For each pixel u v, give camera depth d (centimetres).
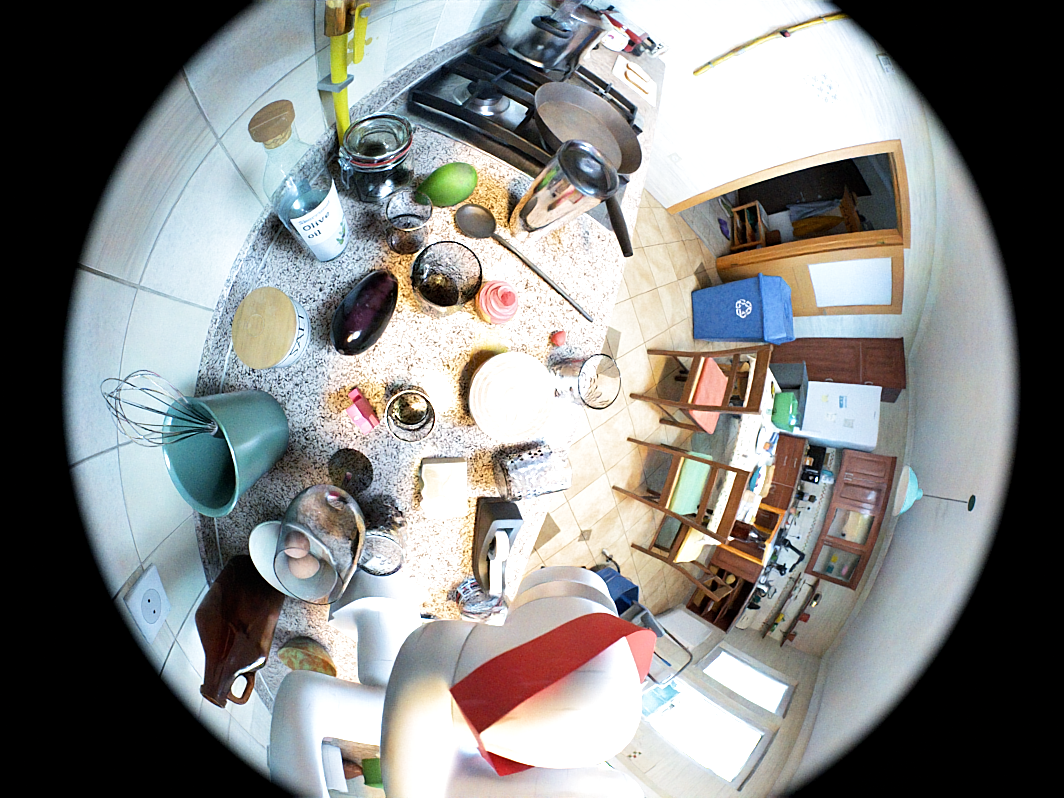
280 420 24.2
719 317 187.0
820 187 160.4
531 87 35.3
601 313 49.4
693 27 36.4
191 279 10.3
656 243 186.6
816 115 43.0
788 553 216.8
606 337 165.7
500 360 34.0
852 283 124.8
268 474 24.5
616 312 168.5
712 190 149.9
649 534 206.5
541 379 36.9
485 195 37.3
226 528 19.1
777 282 137.8
